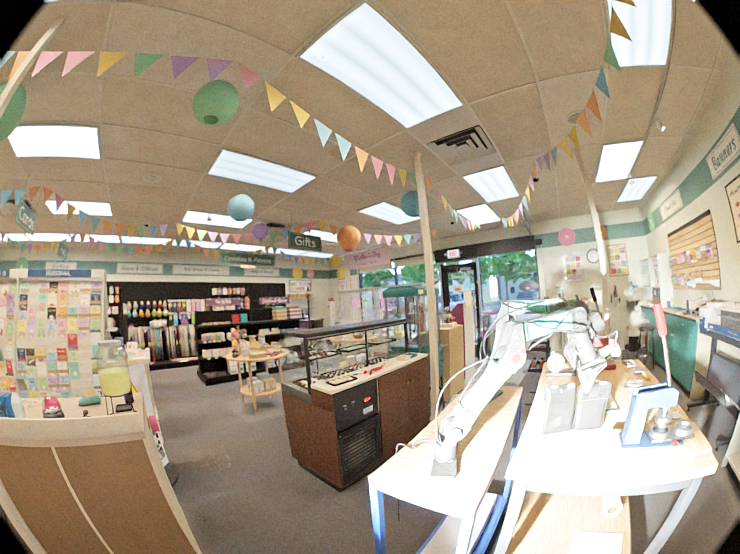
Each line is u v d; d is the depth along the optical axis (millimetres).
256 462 1799
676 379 1582
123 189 2054
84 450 421
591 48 734
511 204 3930
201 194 2778
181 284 5481
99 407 718
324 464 1548
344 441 1549
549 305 834
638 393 397
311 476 1672
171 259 5351
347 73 1316
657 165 1717
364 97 1567
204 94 978
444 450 623
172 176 2180
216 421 2518
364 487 1540
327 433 1507
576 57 871
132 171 1802
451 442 612
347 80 1383
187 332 5302
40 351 965
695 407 949
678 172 1464
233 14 688
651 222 2760
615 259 3728
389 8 816
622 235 3590
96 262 3754
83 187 1613
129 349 2153
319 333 1710
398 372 1975
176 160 1921
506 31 865
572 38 730
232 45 905
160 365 4506
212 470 1557
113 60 438
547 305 841
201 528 888
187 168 2124
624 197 2918
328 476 1526
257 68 1151
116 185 1912
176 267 5444
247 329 4952
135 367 1374
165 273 5215
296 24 873
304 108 1654
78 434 423
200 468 1542
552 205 3830
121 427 588
